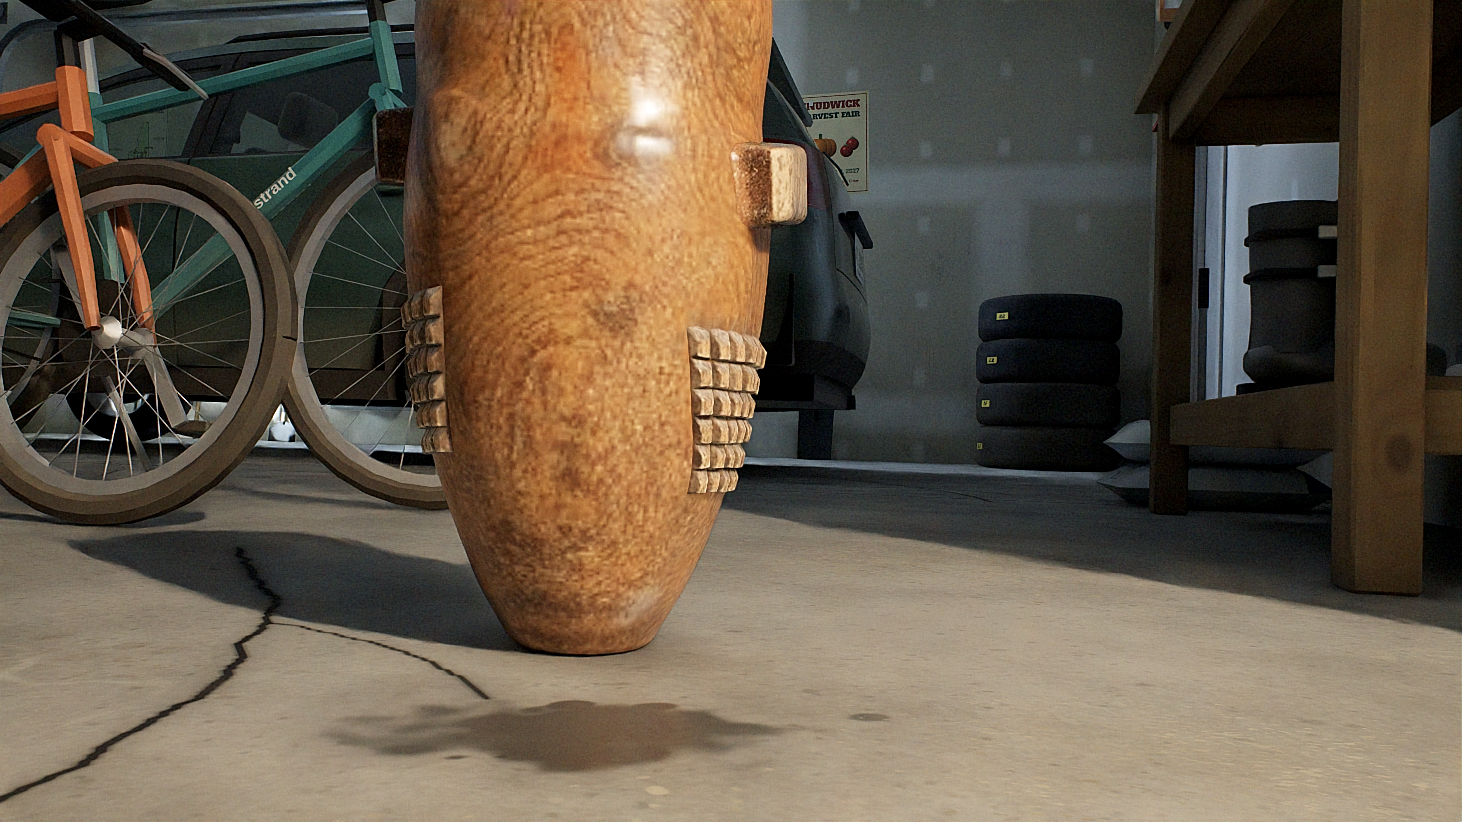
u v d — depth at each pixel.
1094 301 5.023
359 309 3.407
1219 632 0.836
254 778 0.434
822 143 5.972
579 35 0.612
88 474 2.506
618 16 0.615
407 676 0.614
